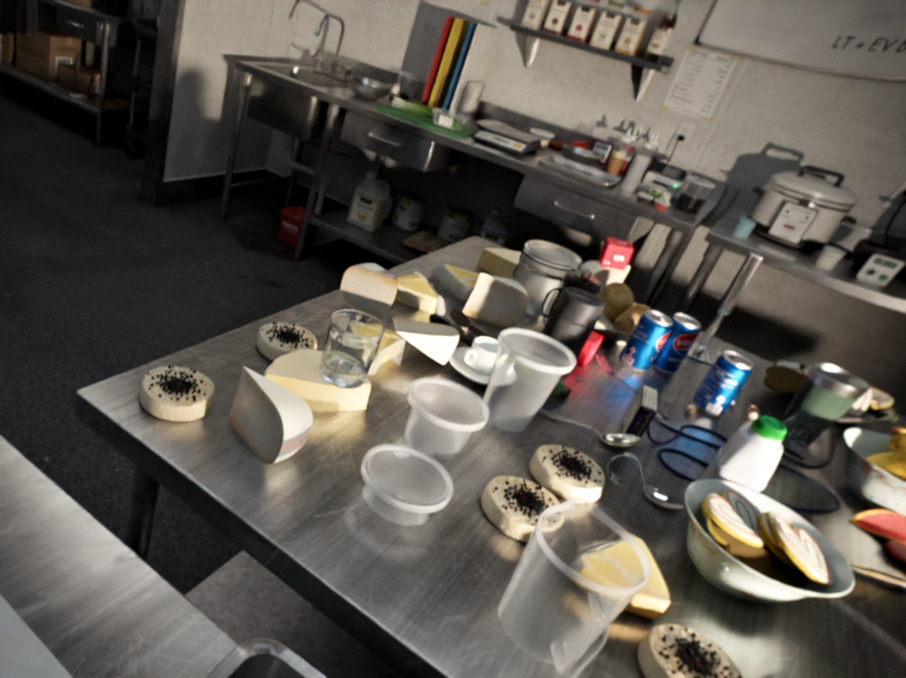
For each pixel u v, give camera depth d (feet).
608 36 10.074
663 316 4.519
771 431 3.065
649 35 10.206
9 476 2.373
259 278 11.354
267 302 10.636
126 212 12.578
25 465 2.435
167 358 3.477
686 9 9.829
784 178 8.520
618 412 4.035
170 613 2.040
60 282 9.728
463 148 9.920
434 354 3.930
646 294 9.104
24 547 2.130
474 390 3.888
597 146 10.809
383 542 2.675
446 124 10.319
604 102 10.865
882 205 9.205
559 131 11.311
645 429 3.700
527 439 3.559
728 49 9.637
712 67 9.842
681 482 3.522
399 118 10.453
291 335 3.768
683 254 10.823
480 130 10.183
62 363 8.037
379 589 2.466
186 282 10.618
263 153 15.059
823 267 8.010
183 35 11.750
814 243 8.493
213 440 2.987
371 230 11.983
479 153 9.800
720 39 9.667
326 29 13.442
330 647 4.568
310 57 13.841
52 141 15.254
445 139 10.043
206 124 13.228
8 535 2.156
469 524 2.880
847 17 8.905
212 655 1.951
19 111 16.757
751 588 2.685
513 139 10.009
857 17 8.864
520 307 4.649
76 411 3.117
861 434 3.931
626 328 4.837
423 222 13.218
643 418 3.678
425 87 11.262
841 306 9.759
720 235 8.309
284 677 1.630
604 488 3.326
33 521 2.226
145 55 16.561
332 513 2.752
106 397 3.088
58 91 16.120
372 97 11.258
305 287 11.446
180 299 10.082
